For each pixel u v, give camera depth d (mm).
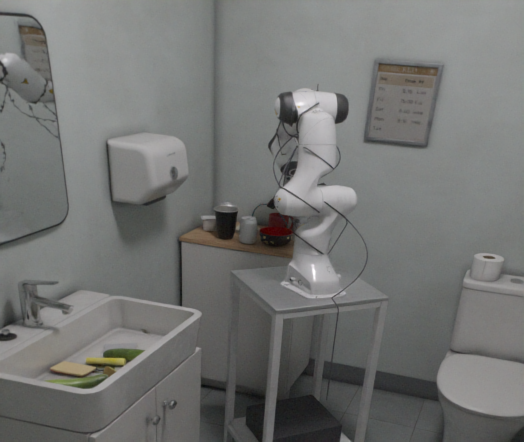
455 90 2506
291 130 2241
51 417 1676
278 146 2451
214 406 2986
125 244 2394
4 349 1778
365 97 2606
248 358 2944
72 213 2074
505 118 2503
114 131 2180
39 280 1853
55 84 1883
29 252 1936
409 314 2989
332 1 2489
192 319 2024
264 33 2606
